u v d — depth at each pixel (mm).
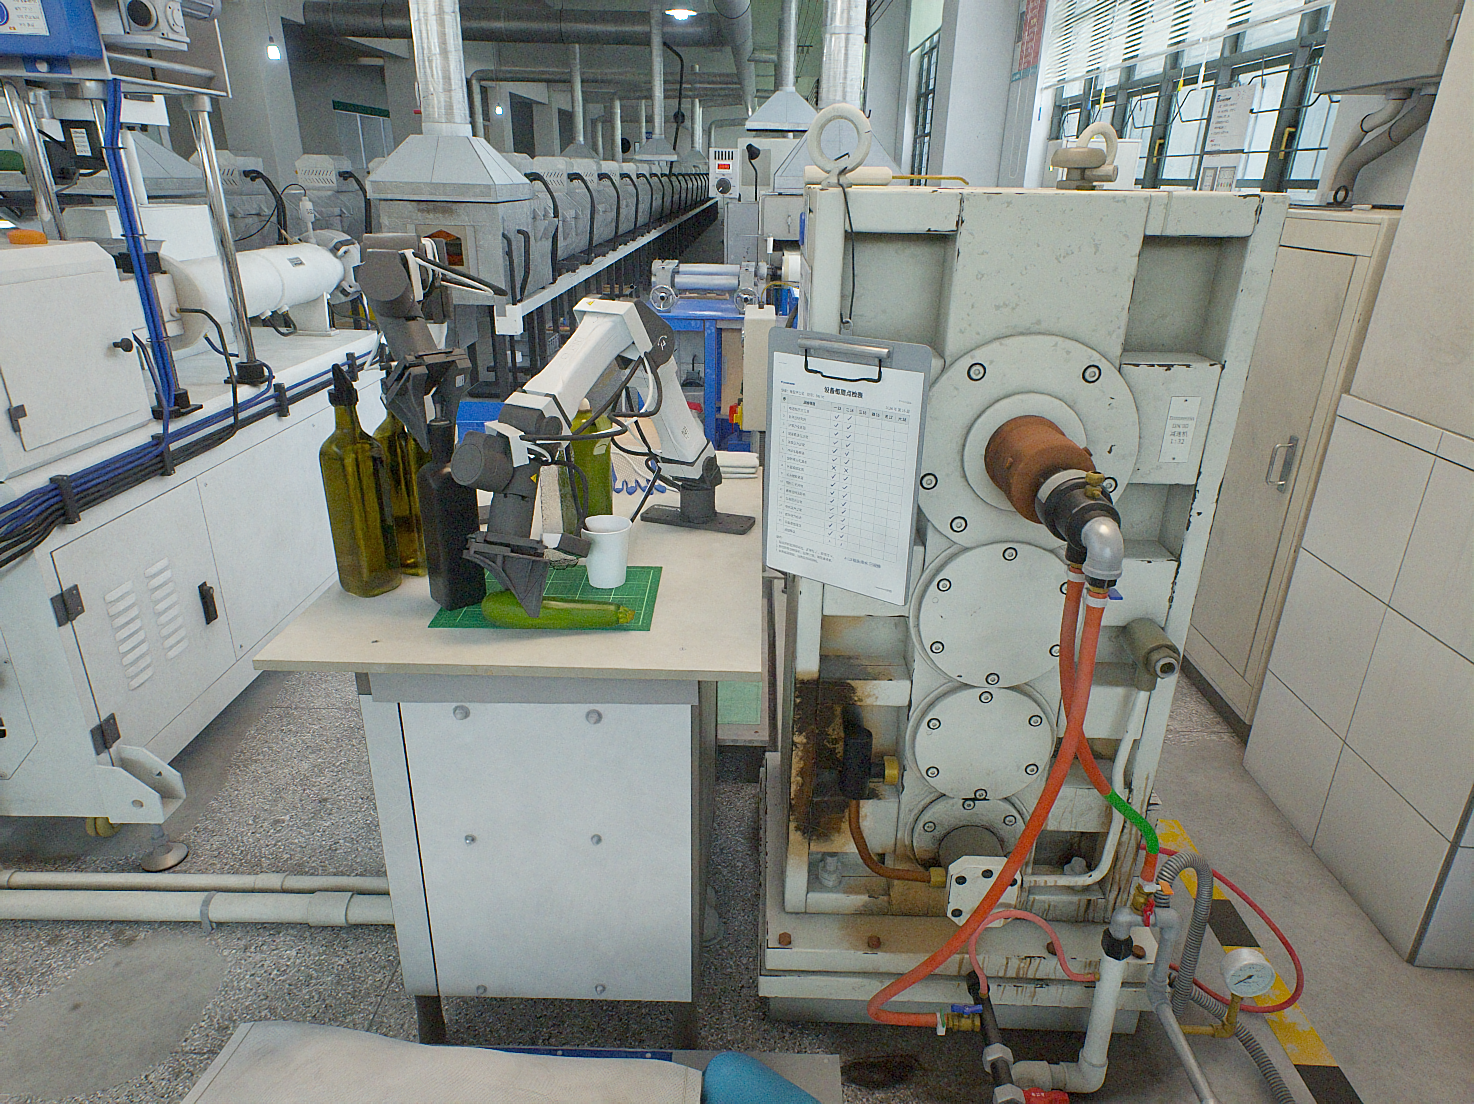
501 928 1370
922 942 1470
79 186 3933
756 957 1667
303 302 2840
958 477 1214
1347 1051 1523
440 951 1389
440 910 1359
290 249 2744
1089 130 1394
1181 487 1265
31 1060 1468
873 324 1226
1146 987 1386
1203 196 1091
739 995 1590
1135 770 1400
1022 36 5750
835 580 1241
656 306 3772
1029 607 1276
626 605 1328
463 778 1268
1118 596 933
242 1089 1210
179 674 2002
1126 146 3865
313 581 2587
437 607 1316
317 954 1660
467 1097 1162
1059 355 1151
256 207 4910
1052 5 5276
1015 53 5897
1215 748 2312
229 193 5015
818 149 1118
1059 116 5320
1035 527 1239
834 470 1189
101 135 1784
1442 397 1647
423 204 4068
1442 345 1651
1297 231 2115
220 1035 1508
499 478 1181
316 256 2834
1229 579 2356
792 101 10361
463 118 4106
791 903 1511
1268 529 2186
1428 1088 1468
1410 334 1730
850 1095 1425
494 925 1368
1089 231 1107
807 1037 1517
